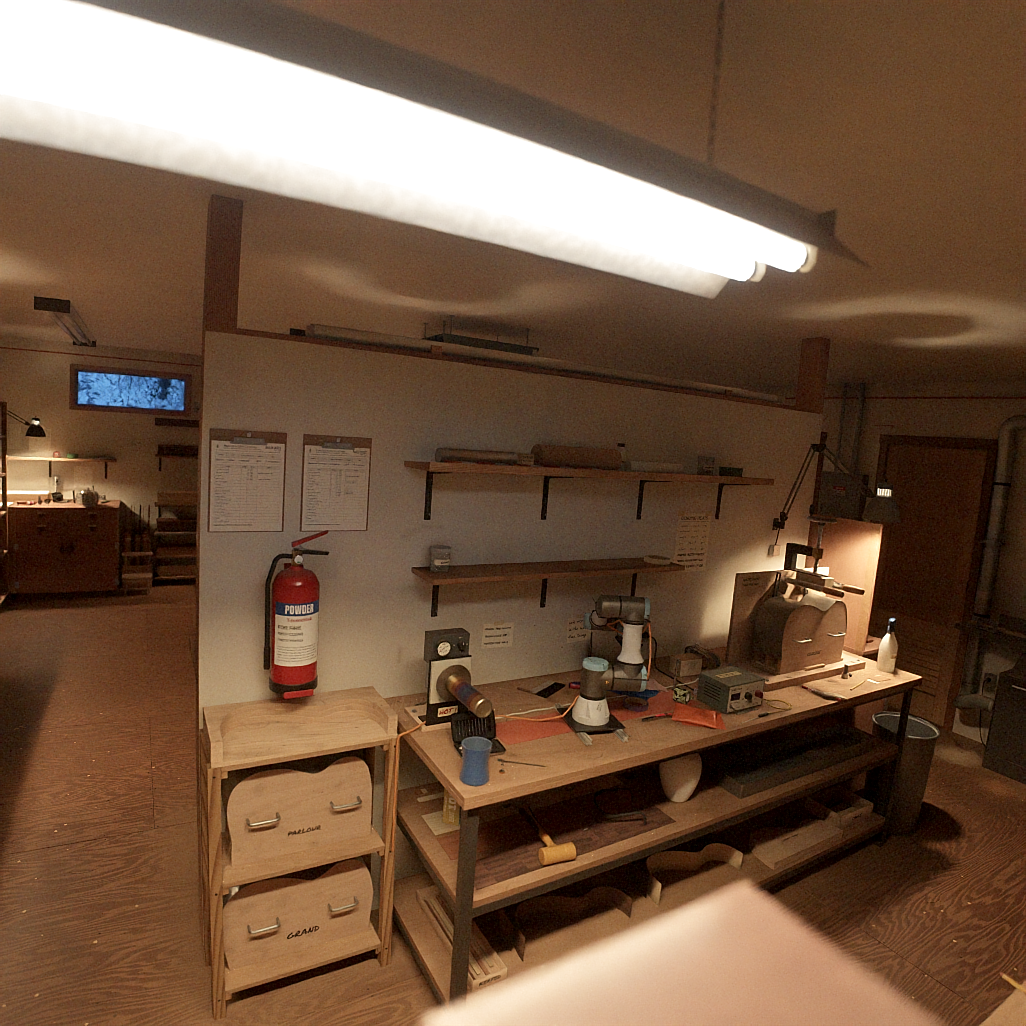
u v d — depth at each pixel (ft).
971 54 3.004
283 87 1.808
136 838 8.776
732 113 3.877
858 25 2.912
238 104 2.031
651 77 3.564
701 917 1.135
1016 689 12.257
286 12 1.809
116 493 21.692
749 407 10.121
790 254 2.997
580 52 3.379
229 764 5.879
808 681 9.076
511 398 7.921
